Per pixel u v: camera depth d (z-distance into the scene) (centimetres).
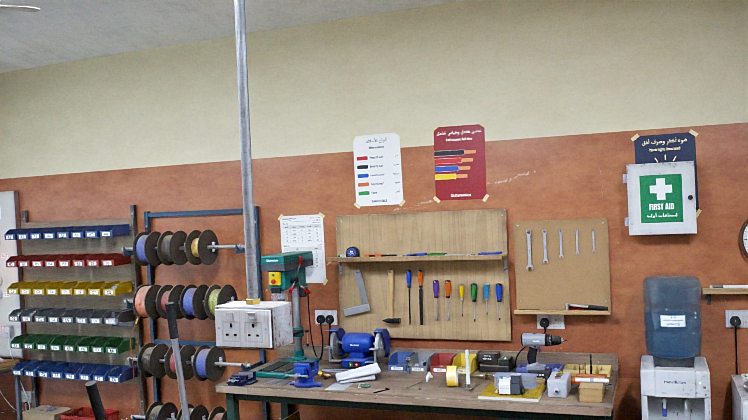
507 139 392.0
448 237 402.4
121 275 485.3
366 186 422.9
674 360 337.1
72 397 510.5
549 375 359.6
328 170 431.7
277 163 444.3
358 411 428.5
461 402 332.7
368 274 420.7
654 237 365.6
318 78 432.6
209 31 440.3
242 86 168.0
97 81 494.7
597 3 372.8
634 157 368.2
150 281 477.5
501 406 325.9
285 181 442.6
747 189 349.2
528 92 387.2
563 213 382.0
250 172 168.7
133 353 483.3
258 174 449.4
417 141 410.8
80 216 503.2
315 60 433.1
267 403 449.1
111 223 487.3
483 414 334.7
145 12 391.3
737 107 349.8
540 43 384.1
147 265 478.0
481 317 396.7
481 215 395.3
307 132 436.2
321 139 432.9
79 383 507.7
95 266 471.1
